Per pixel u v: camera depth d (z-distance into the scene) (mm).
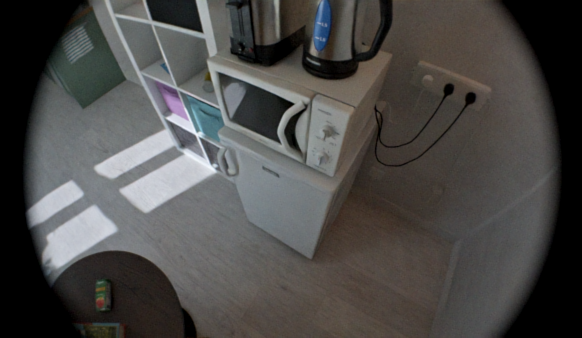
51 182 1709
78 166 1812
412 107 1021
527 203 928
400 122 1109
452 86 818
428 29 770
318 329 1206
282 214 1116
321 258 1433
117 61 2355
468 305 1005
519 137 827
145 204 1625
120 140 1987
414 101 996
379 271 1388
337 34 515
